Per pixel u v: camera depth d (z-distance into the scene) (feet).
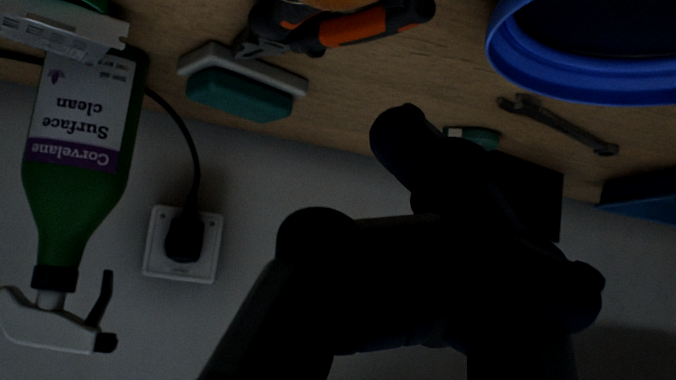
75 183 1.587
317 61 1.629
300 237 0.387
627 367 2.923
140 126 2.337
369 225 0.404
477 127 2.009
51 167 1.581
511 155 2.288
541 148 2.152
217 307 2.347
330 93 1.865
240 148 2.451
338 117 2.094
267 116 1.761
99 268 2.230
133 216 2.290
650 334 2.991
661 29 1.203
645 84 1.355
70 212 1.591
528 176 2.330
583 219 2.946
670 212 2.612
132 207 2.292
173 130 2.375
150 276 2.283
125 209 2.284
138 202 2.301
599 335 2.894
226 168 2.423
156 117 2.361
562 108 1.743
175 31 1.552
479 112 1.864
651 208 2.577
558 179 2.437
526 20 1.251
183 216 2.173
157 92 2.073
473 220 0.417
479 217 0.419
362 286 0.390
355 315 0.445
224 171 2.419
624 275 2.984
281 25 1.271
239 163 2.443
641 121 1.766
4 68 2.025
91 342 1.588
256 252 2.421
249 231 2.422
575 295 0.393
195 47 1.640
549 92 1.370
